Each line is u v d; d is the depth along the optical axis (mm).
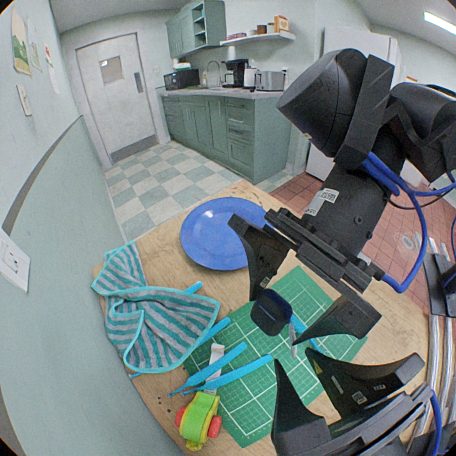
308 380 211
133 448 90
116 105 2030
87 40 1029
